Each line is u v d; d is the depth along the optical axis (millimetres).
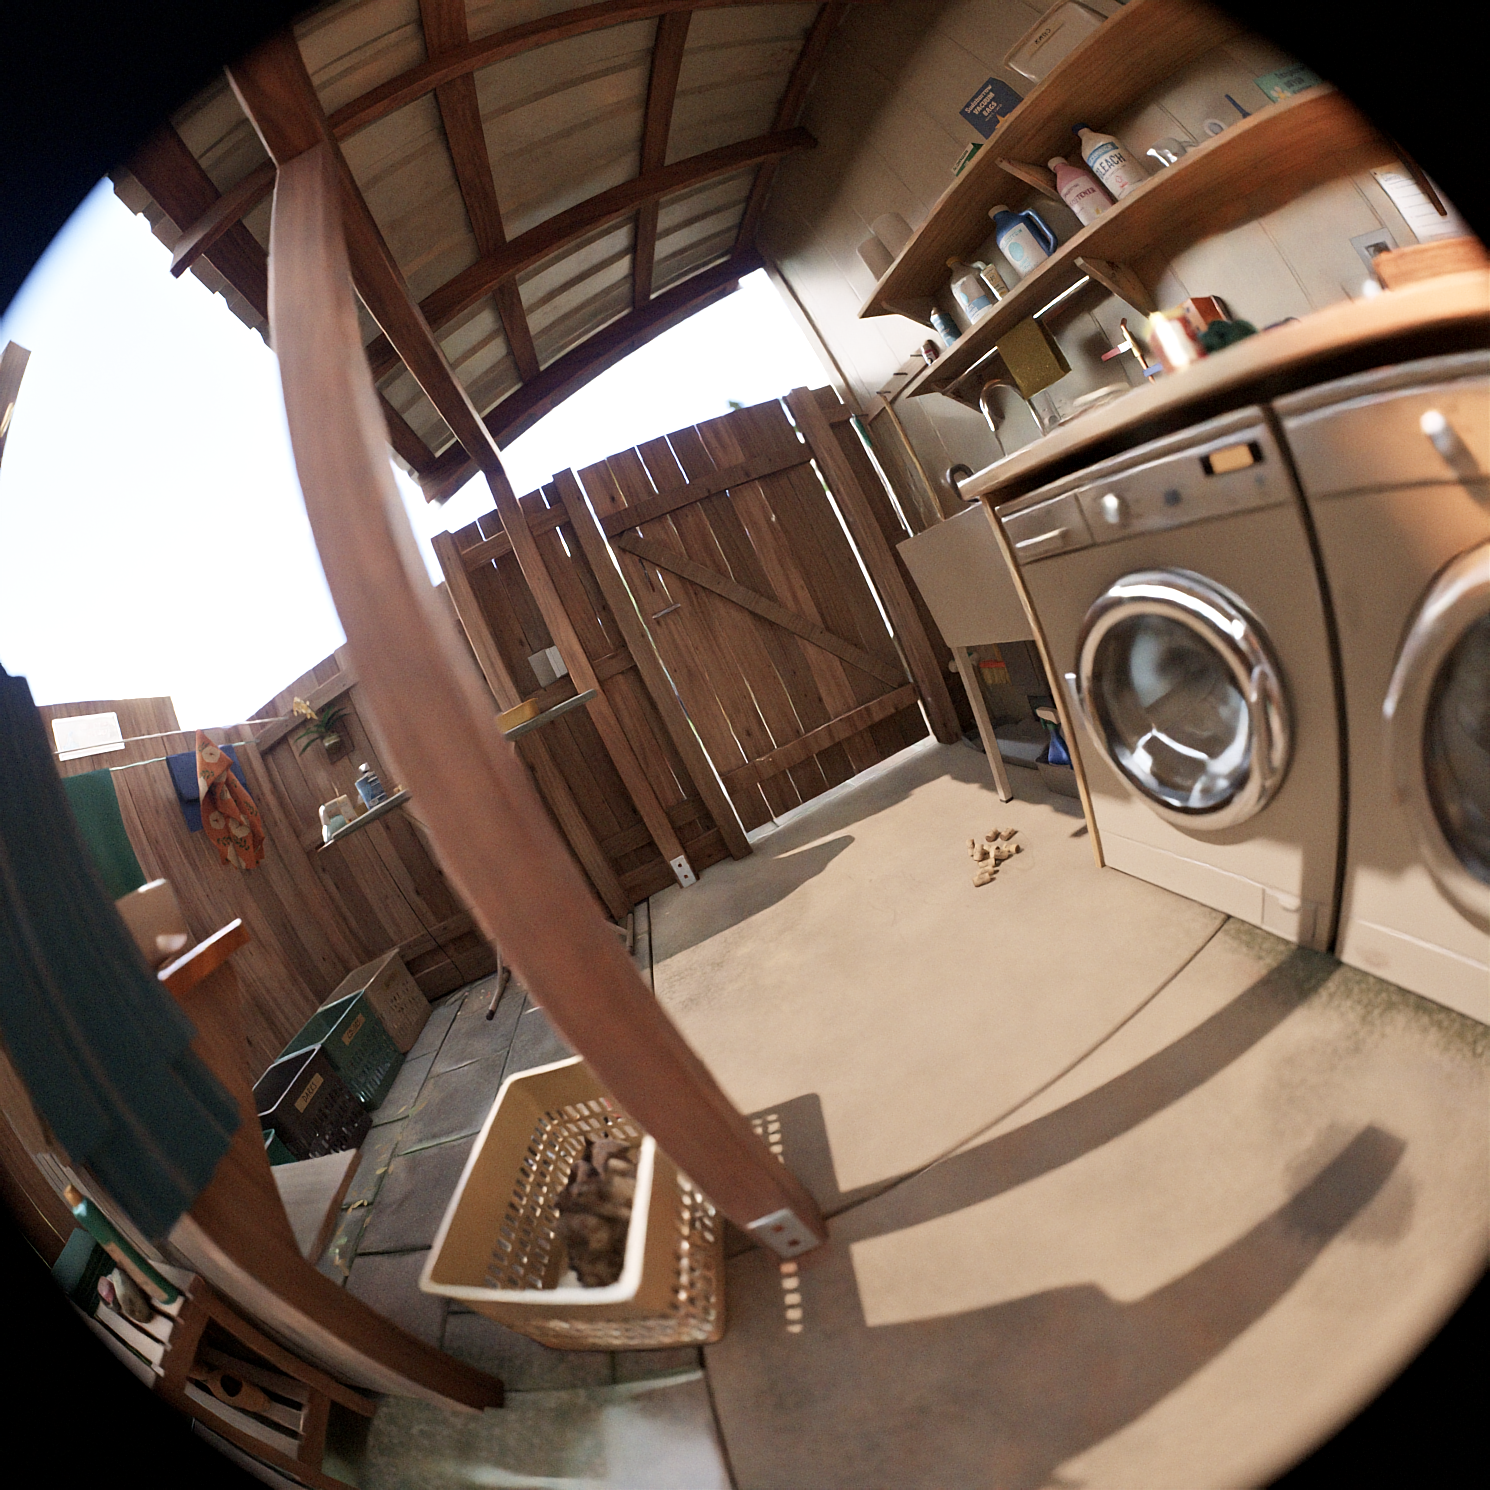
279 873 1762
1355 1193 209
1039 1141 616
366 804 1582
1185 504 552
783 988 1306
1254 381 378
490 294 1266
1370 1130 261
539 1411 325
